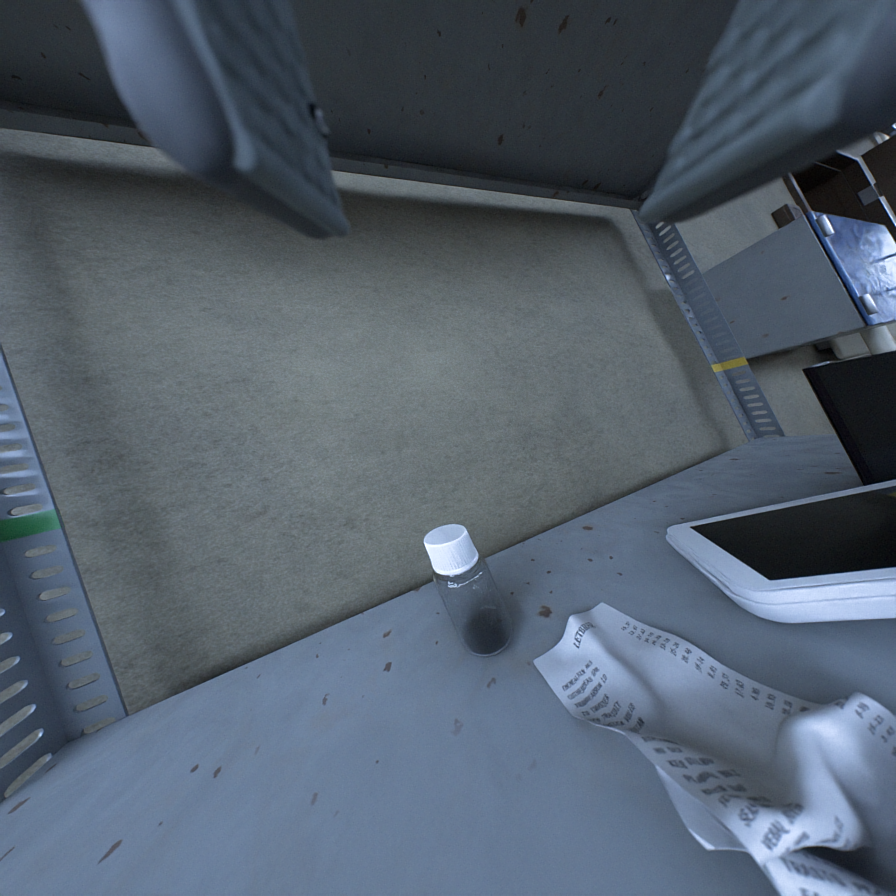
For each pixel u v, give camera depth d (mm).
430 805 81
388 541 239
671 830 66
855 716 68
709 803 57
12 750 153
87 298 205
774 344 398
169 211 235
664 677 99
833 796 56
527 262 364
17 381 184
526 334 338
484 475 281
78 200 216
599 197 375
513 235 366
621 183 388
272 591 205
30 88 183
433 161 295
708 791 60
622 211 462
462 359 301
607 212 447
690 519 211
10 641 136
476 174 319
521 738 92
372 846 75
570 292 379
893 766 64
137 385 204
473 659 130
